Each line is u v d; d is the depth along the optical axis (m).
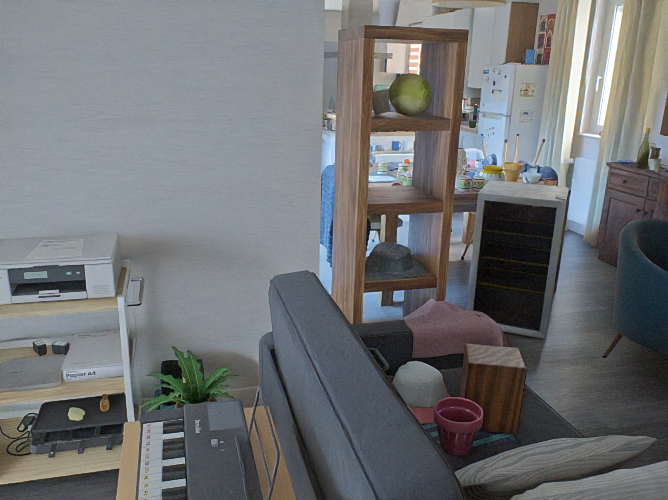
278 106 2.415
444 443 1.735
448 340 2.245
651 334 2.991
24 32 2.113
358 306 2.358
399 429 1.110
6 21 2.089
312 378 1.357
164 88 2.285
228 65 2.320
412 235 2.650
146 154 2.339
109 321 2.496
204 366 2.667
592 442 1.369
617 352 3.411
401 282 2.379
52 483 2.241
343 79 2.321
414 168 2.589
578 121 5.858
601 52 5.646
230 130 2.394
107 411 2.311
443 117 2.289
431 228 2.449
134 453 1.353
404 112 2.274
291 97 2.418
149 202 2.396
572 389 3.000
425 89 2.232
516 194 3.428
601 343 3.520
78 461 2.191
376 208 2.257
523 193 3.461
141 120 2.298
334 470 1.202
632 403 2.887
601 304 4.114
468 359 1.806
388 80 10.443
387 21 2.232
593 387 3.025
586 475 1.340
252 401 2.768
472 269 3.586
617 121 5.004
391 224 3.824
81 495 2.183
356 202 2.239
